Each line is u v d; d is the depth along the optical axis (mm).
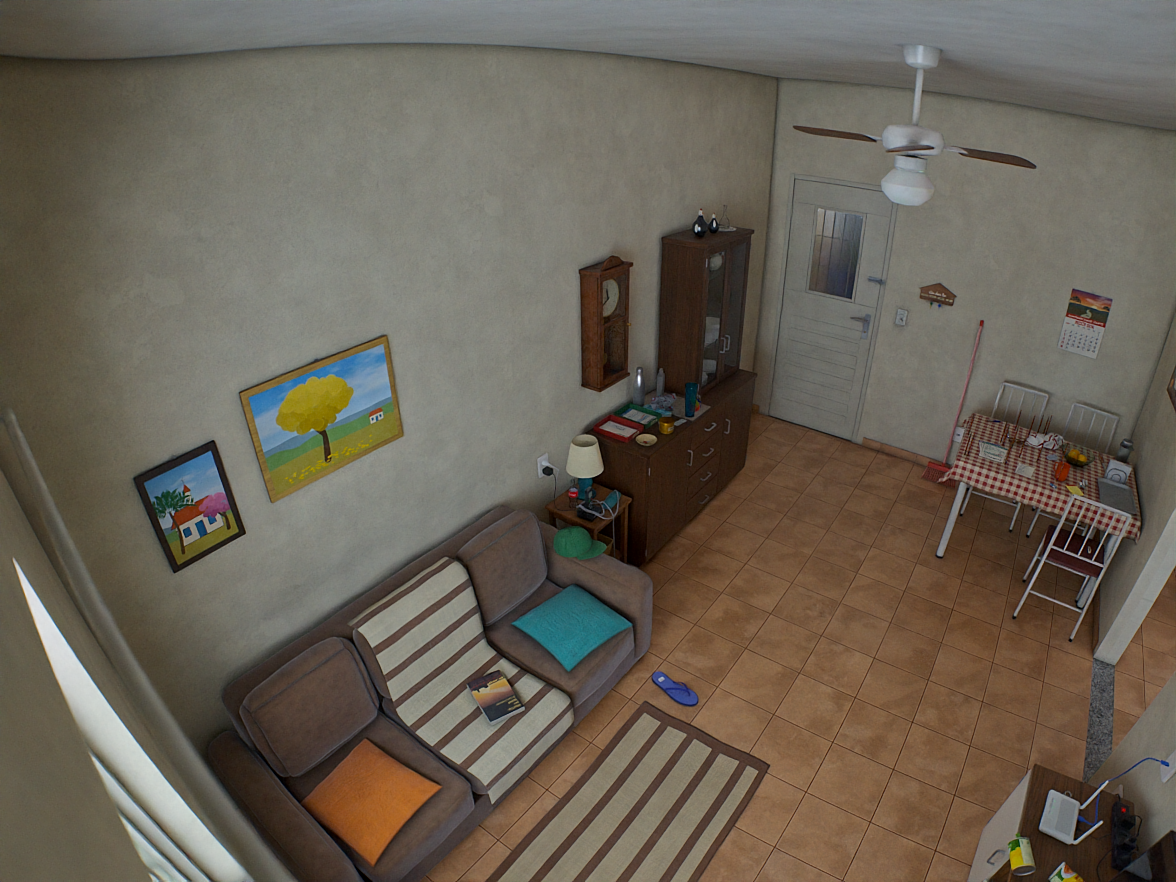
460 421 2836
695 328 3847
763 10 1360
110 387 1543
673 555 4023
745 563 3951
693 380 4013
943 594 3643
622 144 3163
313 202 1928
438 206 2363
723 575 3854
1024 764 2540
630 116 3141
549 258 2991
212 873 1175
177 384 1725
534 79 2530
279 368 2020
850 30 1538
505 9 1408
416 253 2353
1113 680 2906
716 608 3604
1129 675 2919
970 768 2568
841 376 5132
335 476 2349
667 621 3517
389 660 2325
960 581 3738
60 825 293
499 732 2364
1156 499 2871
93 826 348
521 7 1389
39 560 1146
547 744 2484
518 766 2335
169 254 1583
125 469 1642
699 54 2781
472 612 2662
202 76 1469
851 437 5295
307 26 1329
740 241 3907
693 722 2916
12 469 1347
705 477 4218
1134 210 3291
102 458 1570
